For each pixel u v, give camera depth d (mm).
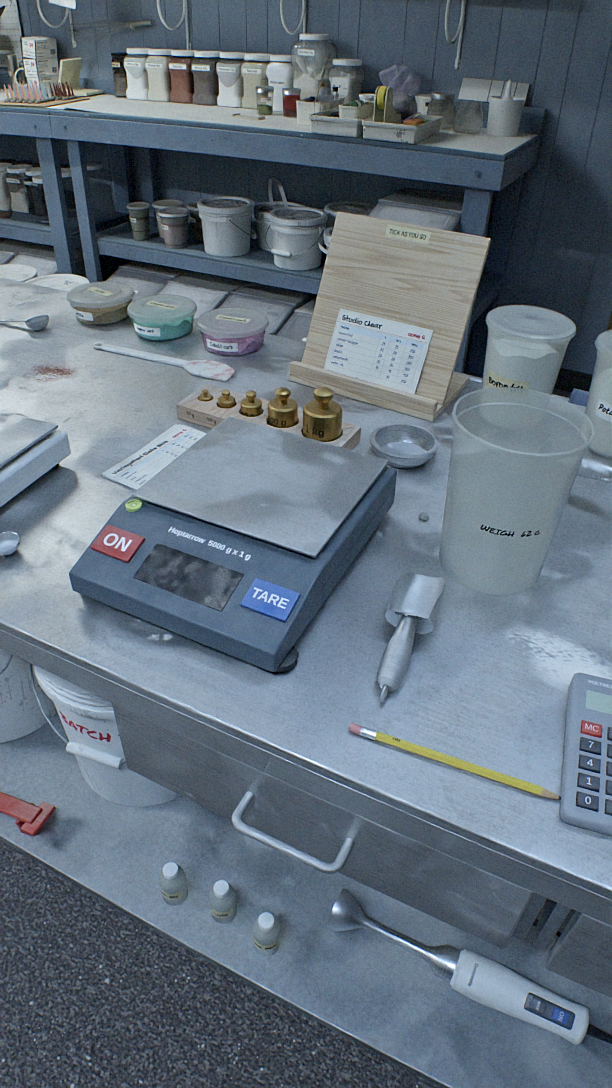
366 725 595
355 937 1094
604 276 2801
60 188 3082
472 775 559
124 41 3127
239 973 1047
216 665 643
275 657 611
